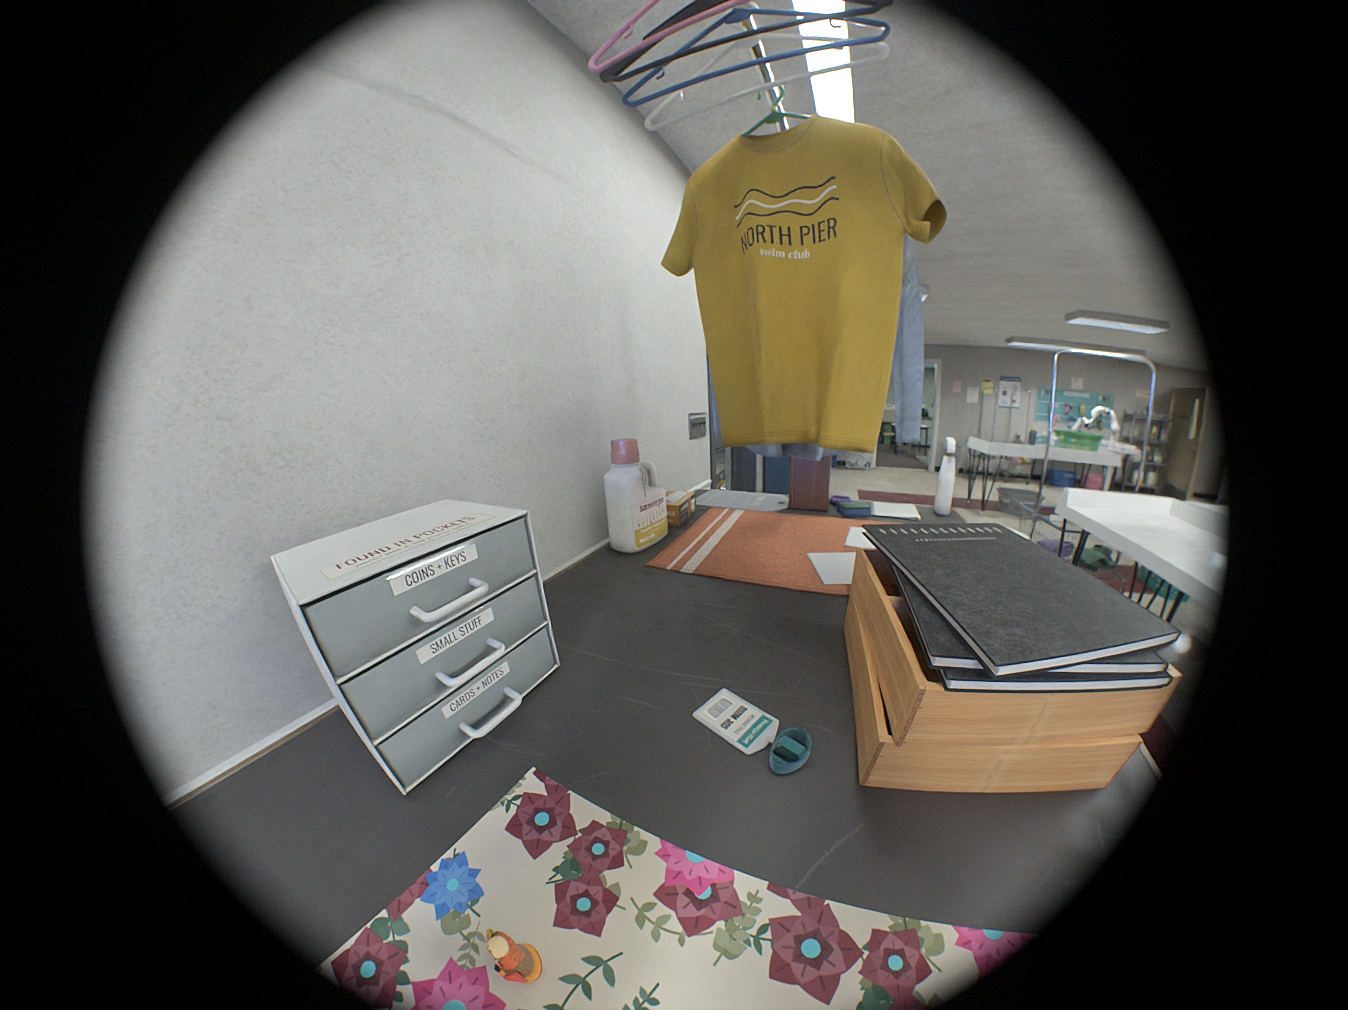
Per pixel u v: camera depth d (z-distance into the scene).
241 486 0.290
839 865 0.204
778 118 0.482
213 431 0.254
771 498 1.307
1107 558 1.238
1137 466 3.577
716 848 0.238
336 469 0.402
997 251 1.594
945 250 1.785
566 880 0.212
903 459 7.166
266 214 0.243
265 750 0.274
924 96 0.645
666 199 1.134
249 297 0.259
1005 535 0.370
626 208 0.925
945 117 0.706
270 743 0.288
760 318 0.584
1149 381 3.115
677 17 0.260
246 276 0.249
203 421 0.242
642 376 1.113
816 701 0.394
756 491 2.786
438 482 0.554
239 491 0.289
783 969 0.135
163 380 0.193
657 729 0.380
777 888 0.196
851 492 4.695
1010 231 1.313
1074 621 0.190
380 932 0.140
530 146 0.579
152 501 0.197
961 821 0.205
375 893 0.169
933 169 1.021
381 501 0.467
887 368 0.546
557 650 0.535
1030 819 0.177
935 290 2.604
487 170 0.512
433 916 0.165
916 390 0.674
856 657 0.410
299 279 0.308
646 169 0.990
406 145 0.368
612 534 0.898
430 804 0.268
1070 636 0.177
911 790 0.252
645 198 1.009
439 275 0.492
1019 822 0.179
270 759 0.266
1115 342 2.670
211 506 0.259
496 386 0.639
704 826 0.260
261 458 0.310
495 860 0.223
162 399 0.196
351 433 0.416
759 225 0.540
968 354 4.929
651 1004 0.121
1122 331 2.224
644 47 0.267
